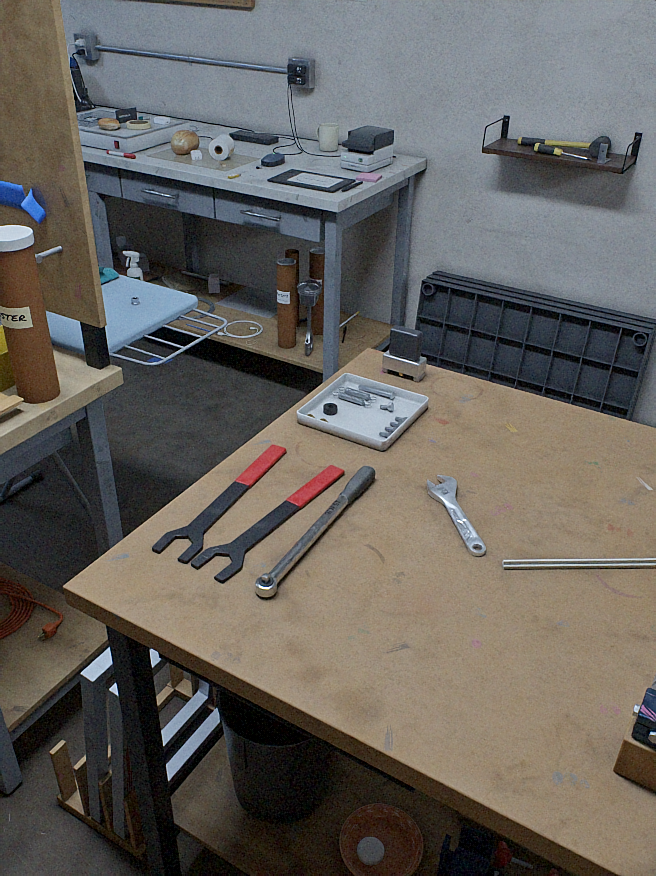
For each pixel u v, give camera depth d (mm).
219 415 3280
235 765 1548
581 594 1216
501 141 2975
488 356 3329
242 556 1262
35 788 1879
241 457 1504
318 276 3318
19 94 1450
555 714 1032
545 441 1569
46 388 1569
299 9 3215
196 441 3116
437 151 3189
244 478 1433
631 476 1476
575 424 1624
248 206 2969
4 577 2177
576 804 928
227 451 3062
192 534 1305
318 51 3255
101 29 3759
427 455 1521
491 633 1146
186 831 1591
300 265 3790
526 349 3236
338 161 3157
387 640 1131
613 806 927
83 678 1485
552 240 3114
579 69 2792
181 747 1901
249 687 1070
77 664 1931
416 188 3307
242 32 3391
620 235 2975
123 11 3650
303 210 2853
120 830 1733
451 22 2939
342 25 3154
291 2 3219
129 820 1674
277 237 3784
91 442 1742
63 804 1828
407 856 1545
